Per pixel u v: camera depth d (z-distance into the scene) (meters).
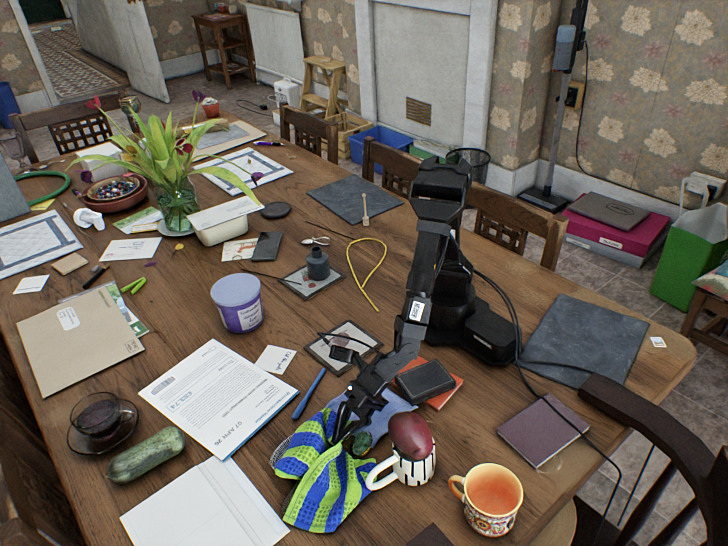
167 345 1.282
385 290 1.400
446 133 3.377
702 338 1.864
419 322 0.917
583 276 2.591
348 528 0.894
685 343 1.184
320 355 1.215
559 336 1.218
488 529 0.840
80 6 6.402
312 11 4.326
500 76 2.892
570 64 2.668
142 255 1.605
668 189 2.695
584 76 2.784
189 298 1.426
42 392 1.176
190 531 0.902
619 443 1.015
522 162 3.132
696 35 2.314
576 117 2.918
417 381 1.100
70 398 1.165
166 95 5.059
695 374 2.062
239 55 5.606
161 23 5.455
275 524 0.905
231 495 0.954
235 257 1.567
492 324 1.184
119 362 1.246
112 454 1.042
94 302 1.419
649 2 2.401
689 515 0.930
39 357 1.262
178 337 1.303
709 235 2.467
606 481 1.731
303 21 4.479
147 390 1.169
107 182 1.915
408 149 3.594
